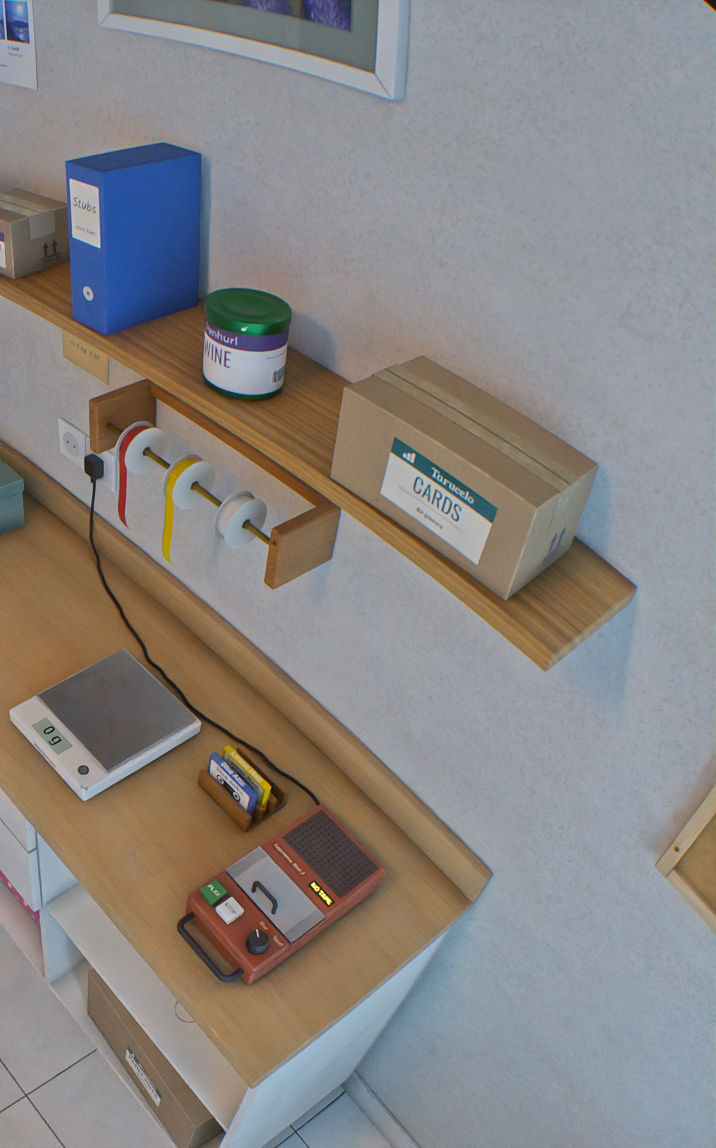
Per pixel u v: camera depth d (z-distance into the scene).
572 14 0.494
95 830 1.509
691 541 0.764
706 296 0.589
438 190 0.787
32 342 1.683
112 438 1.478
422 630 1.228
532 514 0.760
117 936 1.871
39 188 1.371
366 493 0.934
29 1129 2.146
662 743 0.928
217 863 1.459
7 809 1.728
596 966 1.197
